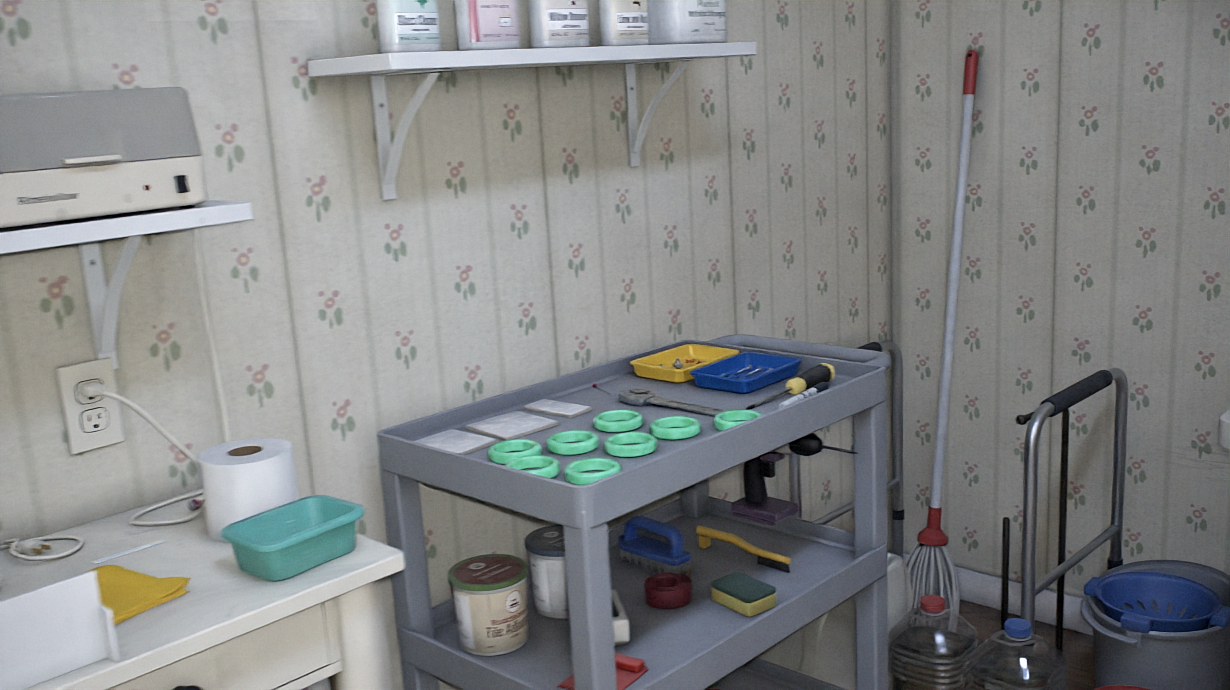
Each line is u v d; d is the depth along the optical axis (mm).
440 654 1787
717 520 2301
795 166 2584
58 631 1113
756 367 2156
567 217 2103
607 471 1590
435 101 1865
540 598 1925
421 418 1855
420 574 1834
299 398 1748
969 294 2796
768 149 2507
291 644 1319
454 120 1897
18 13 1409
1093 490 2682
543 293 2081
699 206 2363
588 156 2123
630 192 2213
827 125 2655
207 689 1250
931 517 2763
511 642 1810
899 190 2869
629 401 1968
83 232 1296
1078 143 2548
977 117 2694
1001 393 2791
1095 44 2482
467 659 1740
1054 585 2796
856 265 2808
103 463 1546
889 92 2826
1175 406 2519
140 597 1268
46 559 1401
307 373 1753
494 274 1995
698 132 2335
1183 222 2433
